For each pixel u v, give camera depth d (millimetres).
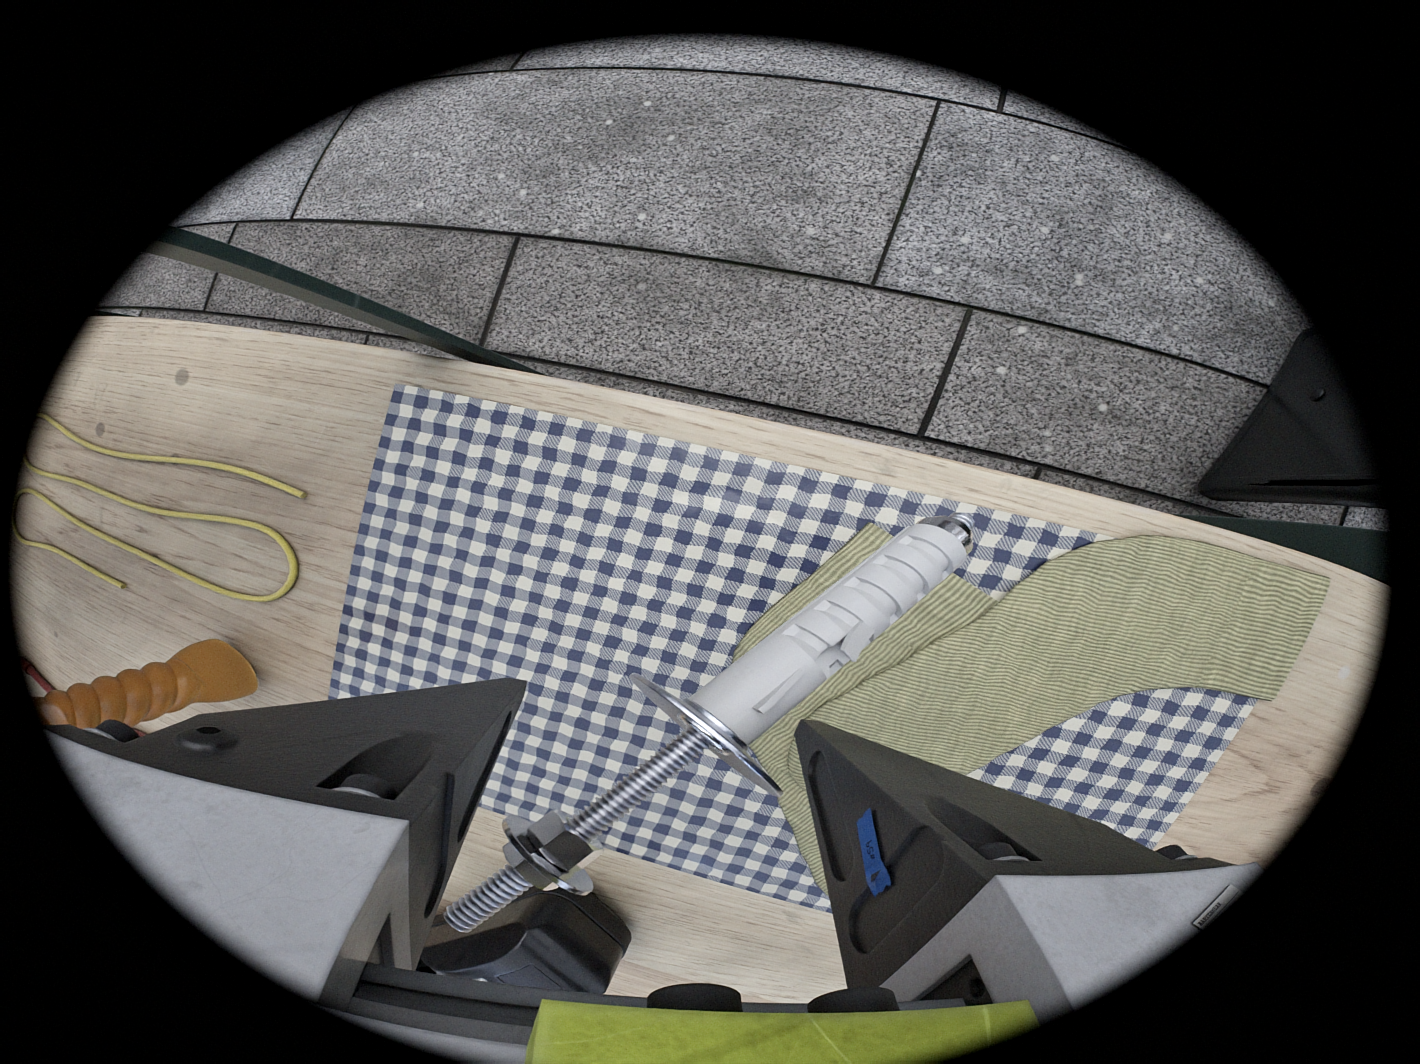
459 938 255
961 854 60
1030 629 222
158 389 284
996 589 225
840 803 91
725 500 238
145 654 321
